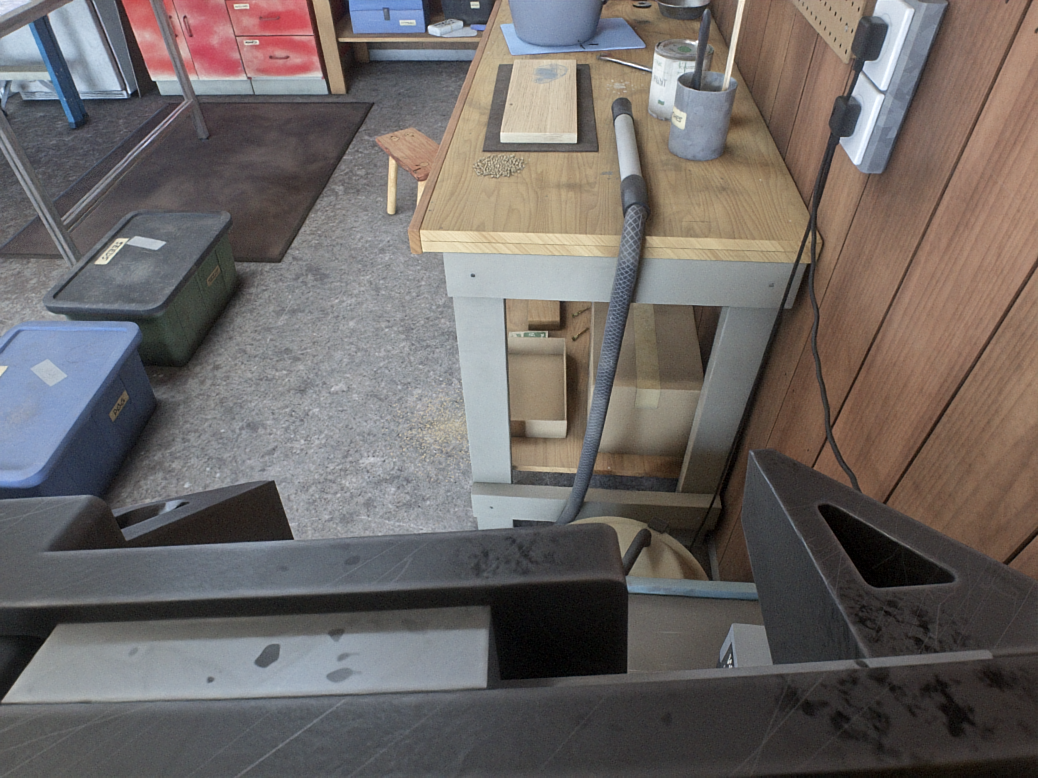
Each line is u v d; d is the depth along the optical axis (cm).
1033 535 49.9
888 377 74.0
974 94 59.2
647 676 5.5
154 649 5.5
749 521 11.5
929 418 65.2
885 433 74.2
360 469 178.9
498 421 133.2
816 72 99.5
